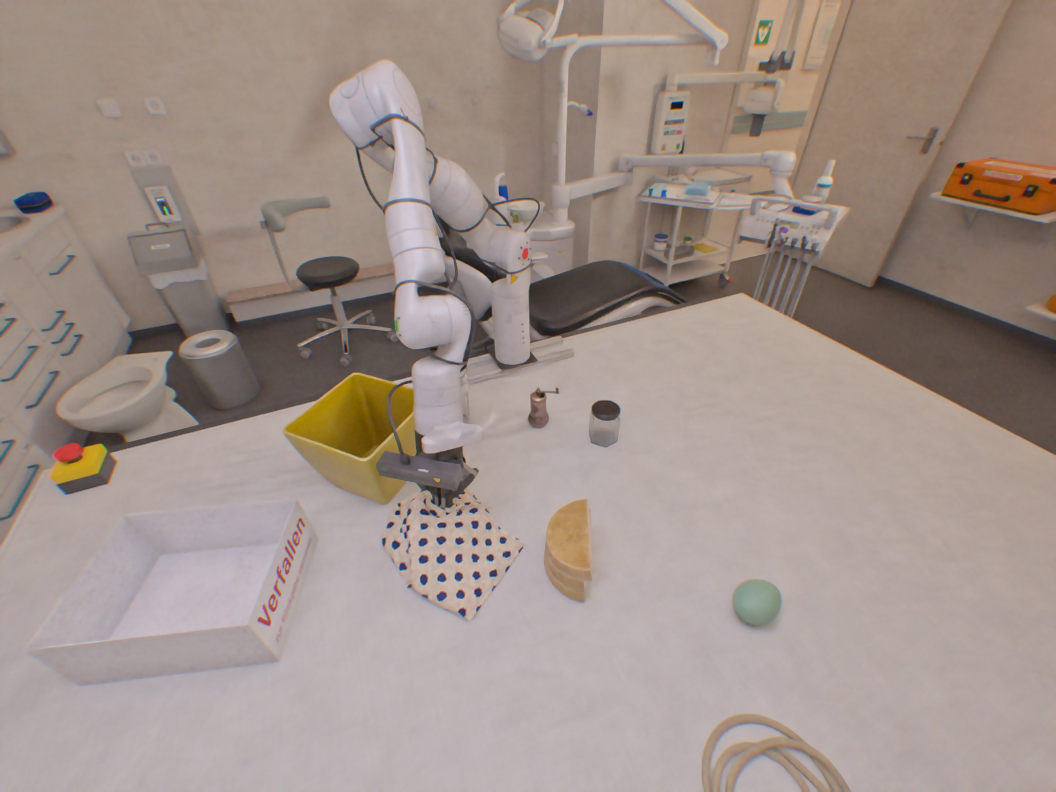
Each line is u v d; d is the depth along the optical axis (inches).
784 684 23.42
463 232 34.31
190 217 108.57
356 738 21.81
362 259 131.35
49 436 74.53
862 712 22.40
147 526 28.04
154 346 114.86
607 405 36.59
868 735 21.66
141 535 28.37
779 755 20.82
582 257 132.07
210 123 101.01
